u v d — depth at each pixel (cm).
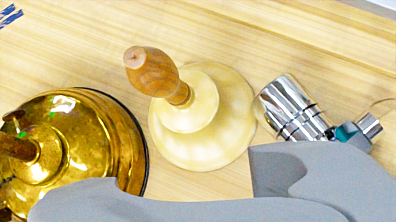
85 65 52.1
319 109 43.6
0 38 54.7
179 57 50.4
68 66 52.5
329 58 47.6
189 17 50.9
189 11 51.0
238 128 46.6
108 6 52.8
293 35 47.4
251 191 46.8
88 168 45.1
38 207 16.5
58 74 52.6
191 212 14.0
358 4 41.0
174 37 50.8
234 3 49.0
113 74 51.4
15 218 46.9
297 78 45.3
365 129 42.7
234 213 13.6
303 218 12.8
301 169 16.6
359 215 12.4
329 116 46.7
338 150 16.8
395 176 44.6
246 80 48.6
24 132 44.8
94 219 14.4
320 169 15.4
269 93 44.0
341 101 46.7
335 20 46.8
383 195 13.2
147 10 51.9
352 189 13.8
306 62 47.9
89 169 45.1
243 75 48.9
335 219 12.5
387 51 45.4
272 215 13.2
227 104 45.2
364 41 46.0
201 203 14.5
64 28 53.4
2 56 54.2
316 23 47.1
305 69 47.8
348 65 47.1
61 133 45.4
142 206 14.8
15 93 53.1
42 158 43.6
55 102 47.1
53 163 43.8
